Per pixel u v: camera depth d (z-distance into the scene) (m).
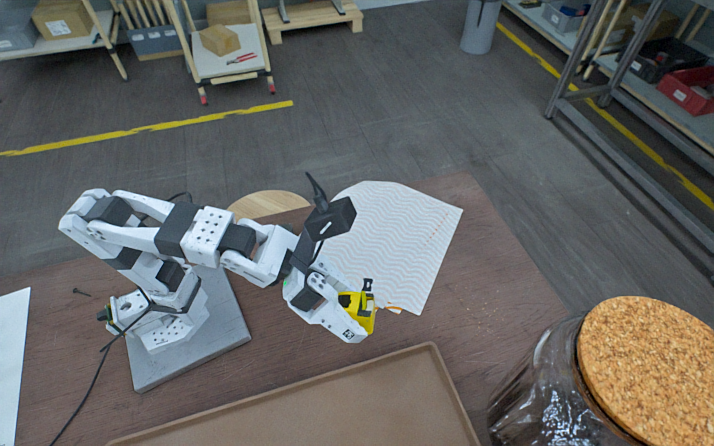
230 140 2.025
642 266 1.515
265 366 0.550
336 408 0.511
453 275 0.642
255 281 0.393
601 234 1.615
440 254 0.667
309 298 0.395
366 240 0.684
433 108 2.189
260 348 0.567
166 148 1.989
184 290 0.493
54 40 2.249
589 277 1.485
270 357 0.558
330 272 0.441
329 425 0.498
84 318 0.599
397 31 2.786
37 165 1.916
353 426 0.497
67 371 0.548
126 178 1.852
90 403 0.521
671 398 0.281
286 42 2.696
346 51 2.609
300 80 2.386
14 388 0.534
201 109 2.202
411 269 0.648
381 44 2.666
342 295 0.429
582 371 0.304
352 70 2.454
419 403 0.514
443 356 0.557
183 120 2.138
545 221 1.662
